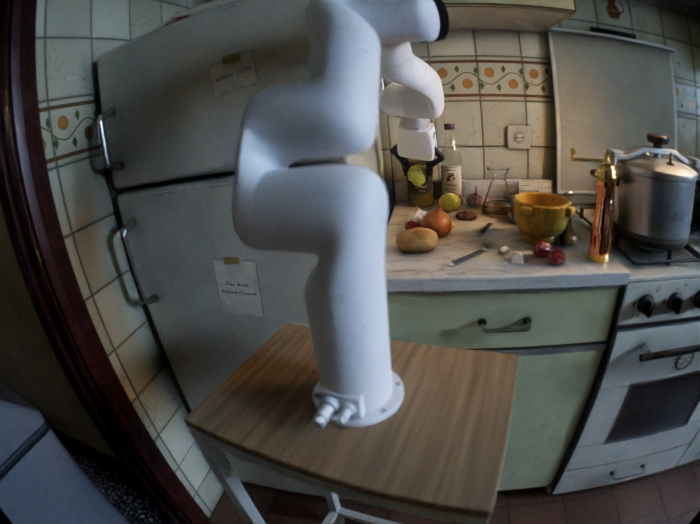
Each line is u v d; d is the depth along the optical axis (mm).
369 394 452
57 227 609
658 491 787
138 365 845
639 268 648
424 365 554
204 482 1042
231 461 1071
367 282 399
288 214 377
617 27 857
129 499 1050
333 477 377
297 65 583
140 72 631
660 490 785
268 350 631
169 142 681
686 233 610
